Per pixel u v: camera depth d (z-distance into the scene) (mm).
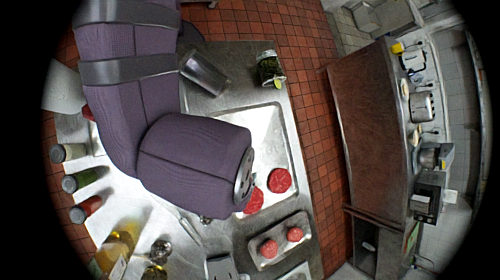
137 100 88
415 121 1128
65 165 262
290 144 571
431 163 996
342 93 1603
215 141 91
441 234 1155
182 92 418
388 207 1372
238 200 101
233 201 107
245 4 1468
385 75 1144
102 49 57
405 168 1123
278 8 1652
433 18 2495
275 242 499
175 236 388
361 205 1707
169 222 385
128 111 82
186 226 382
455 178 1045
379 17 2311
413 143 1049
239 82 494
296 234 523
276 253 481
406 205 1141
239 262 466
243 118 493
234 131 101
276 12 1635
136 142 93
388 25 2227
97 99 68
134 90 83
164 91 111
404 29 2279
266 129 527
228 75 479
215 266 388
